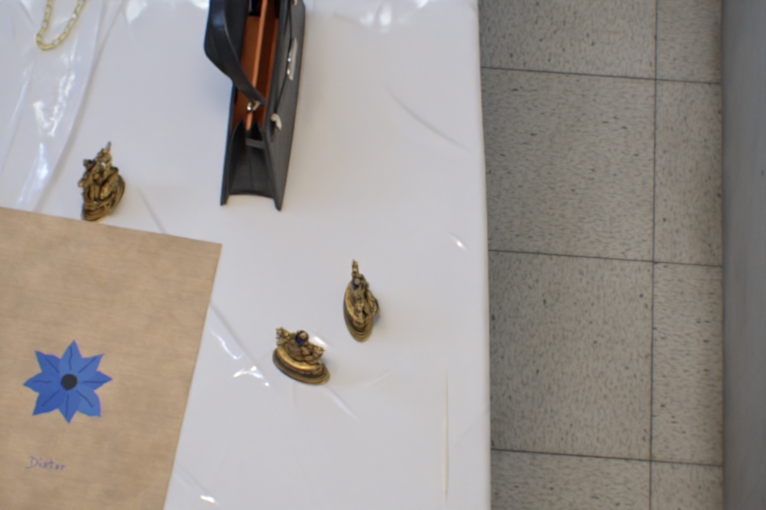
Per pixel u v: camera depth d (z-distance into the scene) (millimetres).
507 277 2848
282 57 2013
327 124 2109
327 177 2084
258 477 1946
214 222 2060
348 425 1969
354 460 1954
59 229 2051
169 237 2049
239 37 1989
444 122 2109
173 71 2134
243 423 1969
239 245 2050
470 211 2069
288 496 1938
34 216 2056
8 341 1999
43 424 1964
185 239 2049
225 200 2058
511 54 3002
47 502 1930
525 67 2993
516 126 2951
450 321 2020
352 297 1972
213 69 2136
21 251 2039
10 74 2129
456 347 2009
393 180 2083
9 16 2159
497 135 2944
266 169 2016
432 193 2077
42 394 1977
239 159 2022
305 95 2123
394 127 2110
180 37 2152
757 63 2677
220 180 2080
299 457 1955
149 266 2036
